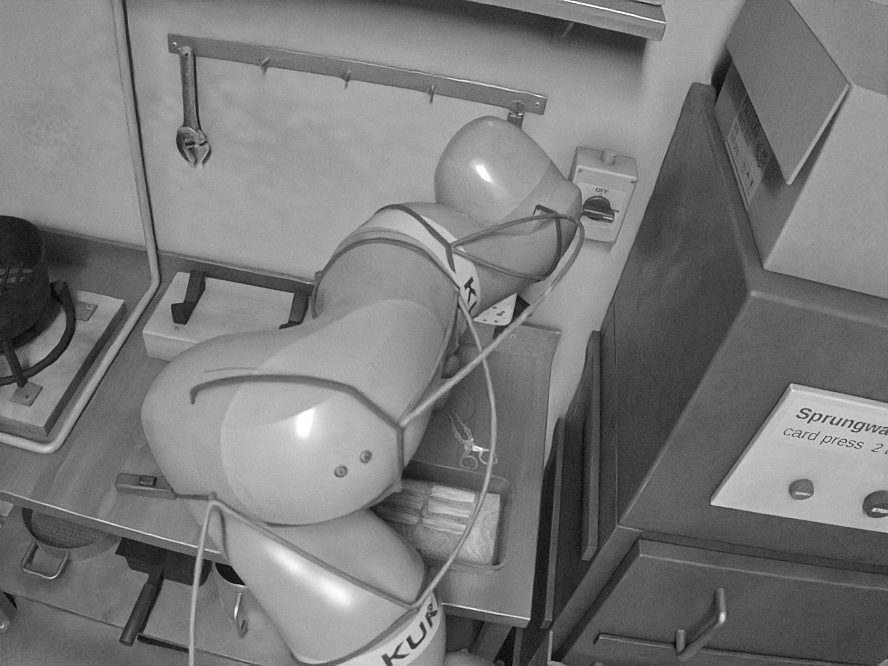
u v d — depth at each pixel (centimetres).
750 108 76.8
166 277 141.9
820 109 57.1
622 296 119.5
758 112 70.1
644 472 86.4
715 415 76.2
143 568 153.3
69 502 106.0
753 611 99.1
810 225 62.7
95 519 104.8
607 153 106.3
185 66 107.5
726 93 86.4
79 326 128.0
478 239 64.6
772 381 71.4
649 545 93.1
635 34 77.8
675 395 80.8
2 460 109.0
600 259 124.8
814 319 65.1
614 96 103.9
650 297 100.9
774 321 66.1
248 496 45.8
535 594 139.7
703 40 95.6
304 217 128.5
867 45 80.6
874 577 92.5
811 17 79.8
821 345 67.1
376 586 54.0
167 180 127.1
